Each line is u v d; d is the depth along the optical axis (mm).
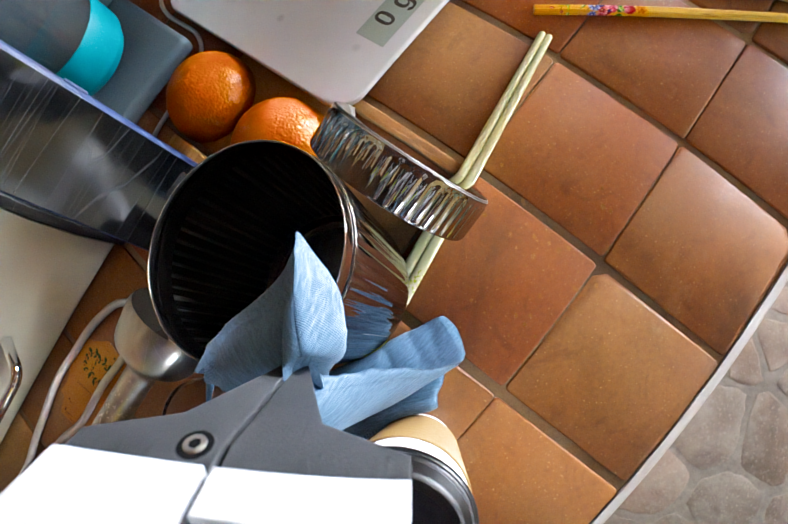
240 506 59
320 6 258
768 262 209
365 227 154
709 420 983
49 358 297
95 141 193
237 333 139
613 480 217
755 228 212
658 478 994
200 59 256
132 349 207
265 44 263
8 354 239
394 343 225
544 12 244
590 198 233
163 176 231
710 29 227
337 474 69
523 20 250
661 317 220
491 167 246
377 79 248
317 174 182
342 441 79
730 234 215
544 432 227
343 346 126
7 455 299
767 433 946
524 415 230
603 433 219
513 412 230
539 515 221
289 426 85
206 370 133
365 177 160
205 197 177
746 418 964
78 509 56
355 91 247
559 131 240
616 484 216
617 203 230
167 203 158
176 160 232
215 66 256
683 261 219
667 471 991
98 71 244
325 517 58
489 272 240
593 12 238
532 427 227
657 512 985
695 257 218
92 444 73
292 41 259
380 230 188
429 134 256
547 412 227
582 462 221
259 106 245
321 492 62
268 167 180
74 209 203
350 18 253
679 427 211
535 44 242
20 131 165
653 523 984
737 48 222
